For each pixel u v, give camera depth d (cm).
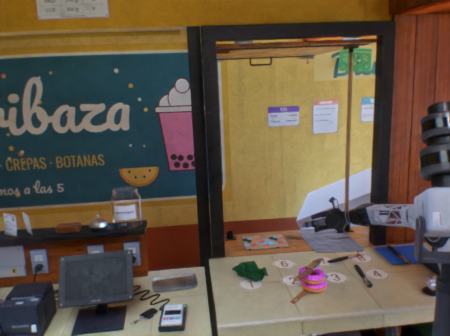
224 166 343.2
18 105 315.9
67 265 159.1
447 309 94.2
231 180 346.4
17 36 191.7
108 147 329.7
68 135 324.6
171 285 186.0
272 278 176.6
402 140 198.4
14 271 186.7
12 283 189.7
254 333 146.8
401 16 186.0
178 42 318.8
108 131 327.1
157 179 339.4
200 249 207.3
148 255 352.4
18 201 331.1
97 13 179.2
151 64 320.1
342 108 343.8
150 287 185.5
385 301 156.3
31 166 326.5
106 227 188.1
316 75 335.6
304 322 148.0
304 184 354.2
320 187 356.4
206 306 168.3
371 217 172.5
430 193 90.3
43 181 329.9
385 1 191.5
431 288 159.6
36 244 187.1
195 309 166.5
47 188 331.4
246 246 209.3
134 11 180.9
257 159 345.1
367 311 150.1
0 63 308.2
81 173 331.8
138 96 324.0
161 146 334.0
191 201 346.4
